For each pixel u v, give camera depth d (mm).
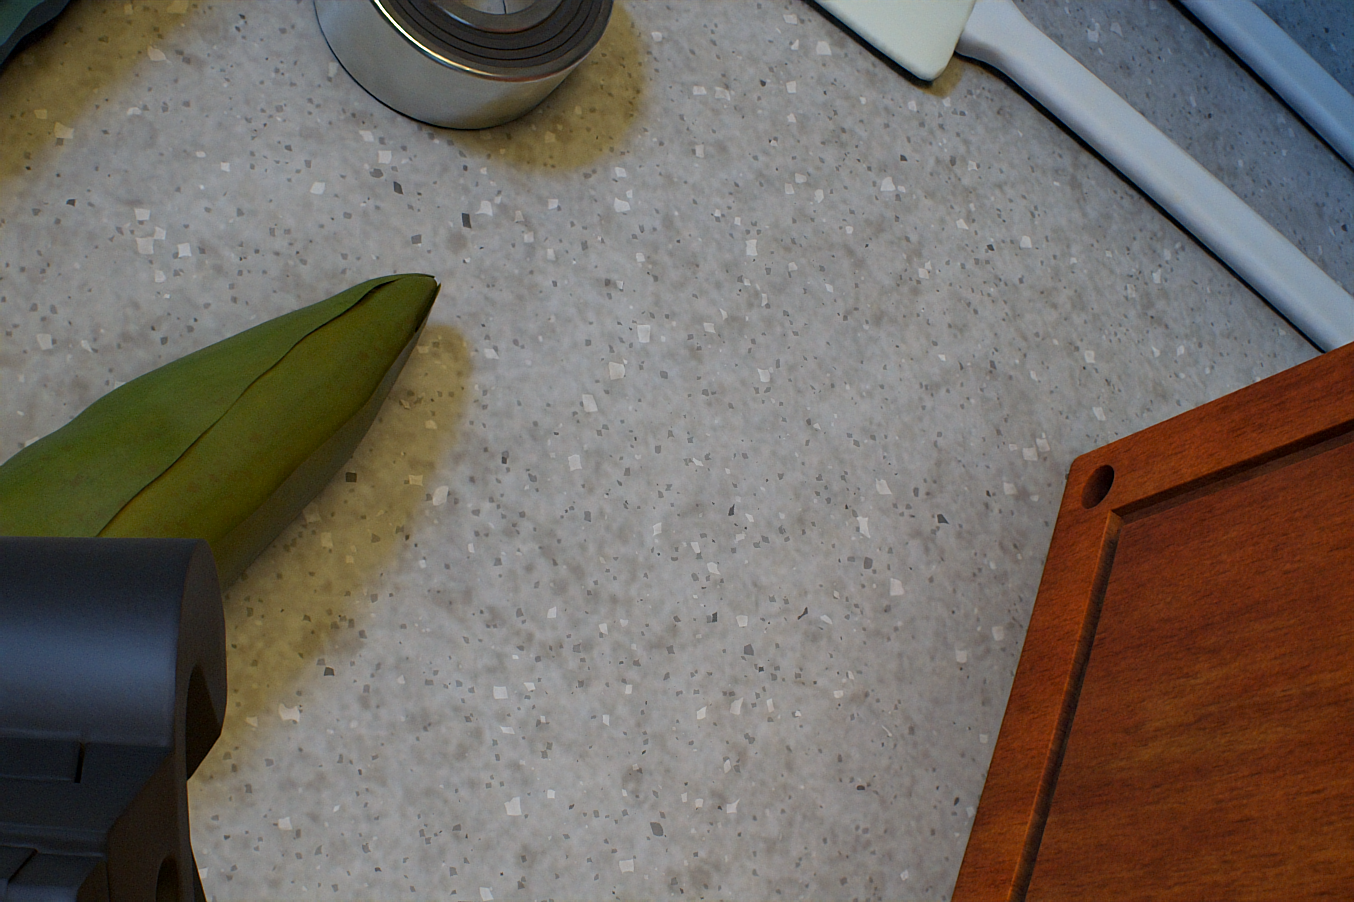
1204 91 424
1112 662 318
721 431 326
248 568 276
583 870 290
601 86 335
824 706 321
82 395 270
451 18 298
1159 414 384
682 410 324
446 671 288
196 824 261
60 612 89
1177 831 277
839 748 320
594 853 292
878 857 318
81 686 87
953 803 329
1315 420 300
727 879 302
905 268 359
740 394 331
